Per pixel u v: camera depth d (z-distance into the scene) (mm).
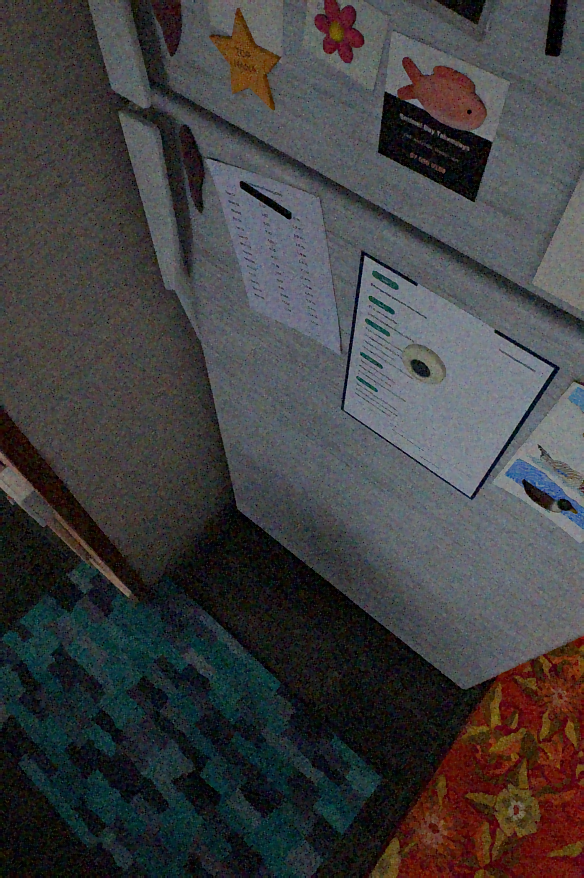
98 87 651
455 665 1371
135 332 946
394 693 1525
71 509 1087
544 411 586
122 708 1509
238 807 1415
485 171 446
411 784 1438
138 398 1060
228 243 744
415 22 402
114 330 904
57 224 712
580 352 507
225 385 1083
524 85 385
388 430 811
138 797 1425
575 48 352
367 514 1074
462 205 480
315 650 1572
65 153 666
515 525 771
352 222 575
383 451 864
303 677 1543
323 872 1365
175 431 1237
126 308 896
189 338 1077
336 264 636
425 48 409
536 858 1366
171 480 1355
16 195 649
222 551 1688
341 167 535
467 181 461
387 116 467
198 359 1144
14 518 1734
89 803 1421
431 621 1262
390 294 612
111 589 1640
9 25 546
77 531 1149
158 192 693
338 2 427
